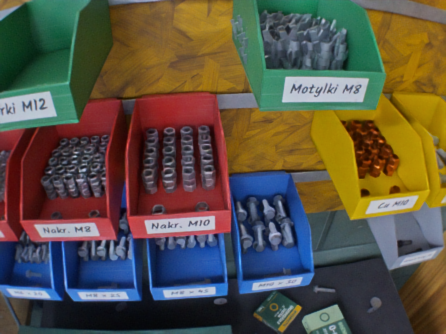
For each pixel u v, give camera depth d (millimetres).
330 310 654
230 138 487
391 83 452
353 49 286
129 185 328
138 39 370
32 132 381
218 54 397
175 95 417
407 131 391
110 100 407
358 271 761
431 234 501
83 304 673
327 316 644
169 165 384
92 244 473
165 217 322
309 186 579
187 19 362
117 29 357
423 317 878
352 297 707
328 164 423
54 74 297
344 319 637
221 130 361
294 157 528
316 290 713
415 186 381
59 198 372
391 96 452
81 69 243
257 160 523
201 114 437
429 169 377
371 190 398
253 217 524
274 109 254
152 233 337
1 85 266
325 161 433
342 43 293
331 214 673
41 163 366
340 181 389
